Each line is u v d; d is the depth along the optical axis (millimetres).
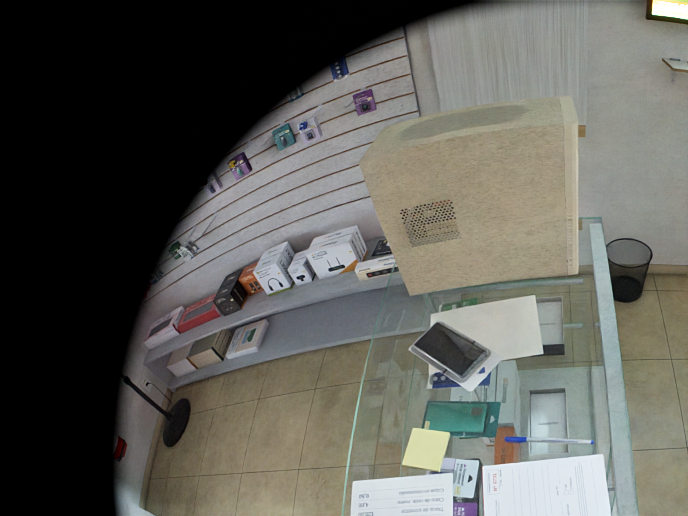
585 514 737
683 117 1294
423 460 768
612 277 2156
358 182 1410
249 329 1966
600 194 1708
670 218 1852
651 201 1752
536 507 740
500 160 623
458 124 579
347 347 2029
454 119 592
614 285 2168
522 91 1119
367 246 1736
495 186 679
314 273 1664
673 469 1796
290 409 1889
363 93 956
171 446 1796
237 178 990
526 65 1003
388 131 595
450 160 601
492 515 733
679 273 2214
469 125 573
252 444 1812
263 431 1841
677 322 2087
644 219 1860
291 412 1883
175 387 1961
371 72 880
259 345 1959
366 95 971
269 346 1962
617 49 980
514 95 1133
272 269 1490
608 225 1893
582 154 1488
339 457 1793
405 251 788
